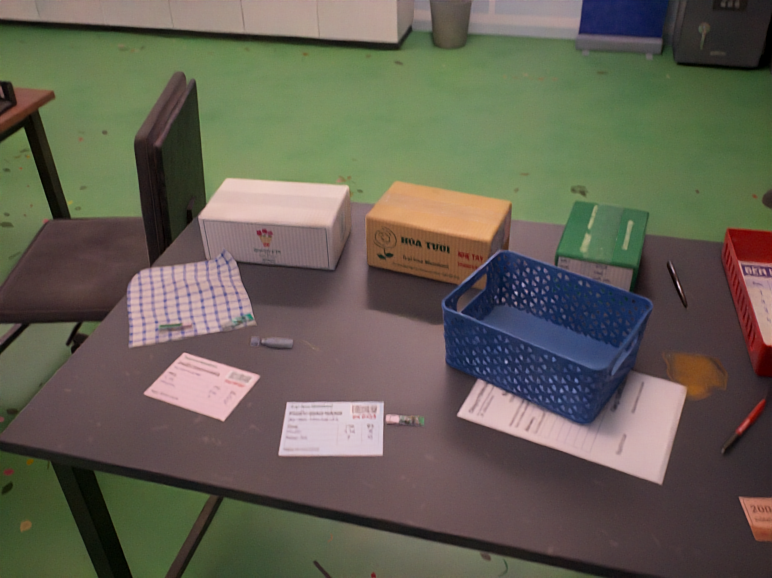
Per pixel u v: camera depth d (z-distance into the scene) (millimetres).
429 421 1140
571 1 4680
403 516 1003
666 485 1032
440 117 3881
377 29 4636
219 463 1085
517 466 1066
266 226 1434
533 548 959
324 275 1456
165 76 4461
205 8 4849
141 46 4912
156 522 1915
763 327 1283
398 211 1426
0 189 3377
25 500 1981
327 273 1461
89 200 3274
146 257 2054
